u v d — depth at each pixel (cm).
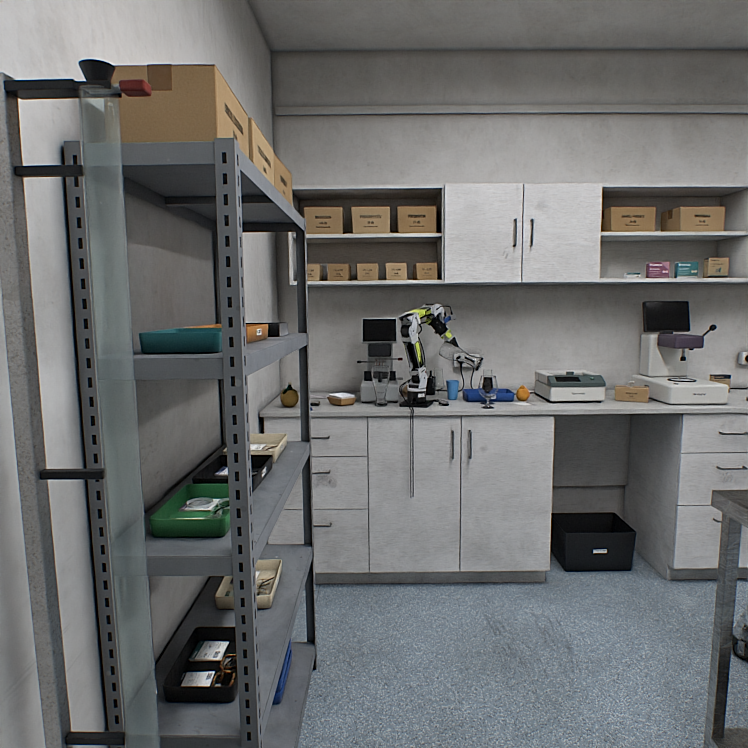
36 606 88.1
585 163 317.9
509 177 318.9
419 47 307.3
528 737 185.2
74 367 110.2
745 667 218.8
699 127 315.3
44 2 100.2
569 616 257.7
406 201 319.0
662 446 293.5
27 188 95.6
